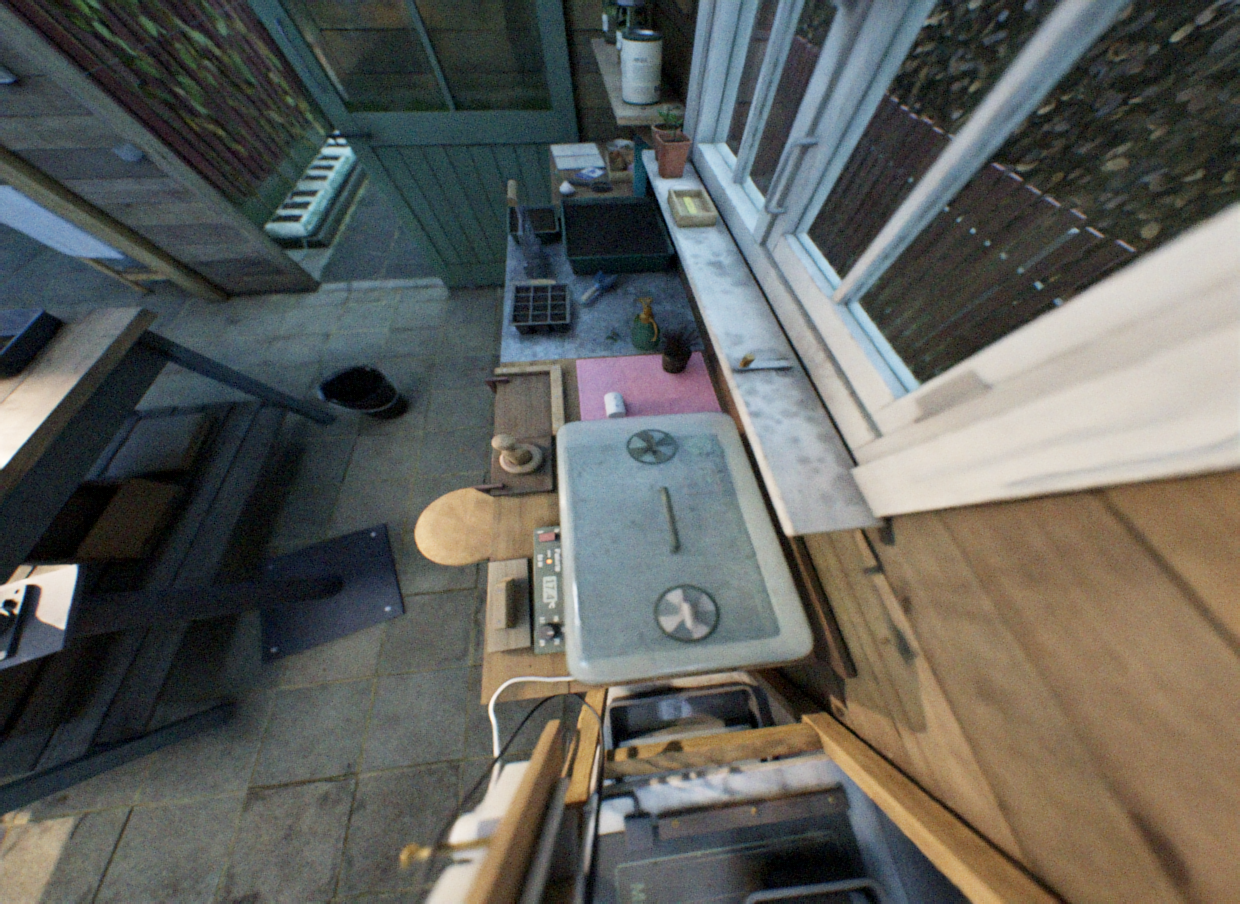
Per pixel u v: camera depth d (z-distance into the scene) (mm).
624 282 1028
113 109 1361
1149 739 203
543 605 535
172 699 1150
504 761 1084
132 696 970
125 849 975
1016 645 269
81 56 1671
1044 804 265
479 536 918
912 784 383
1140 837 215
